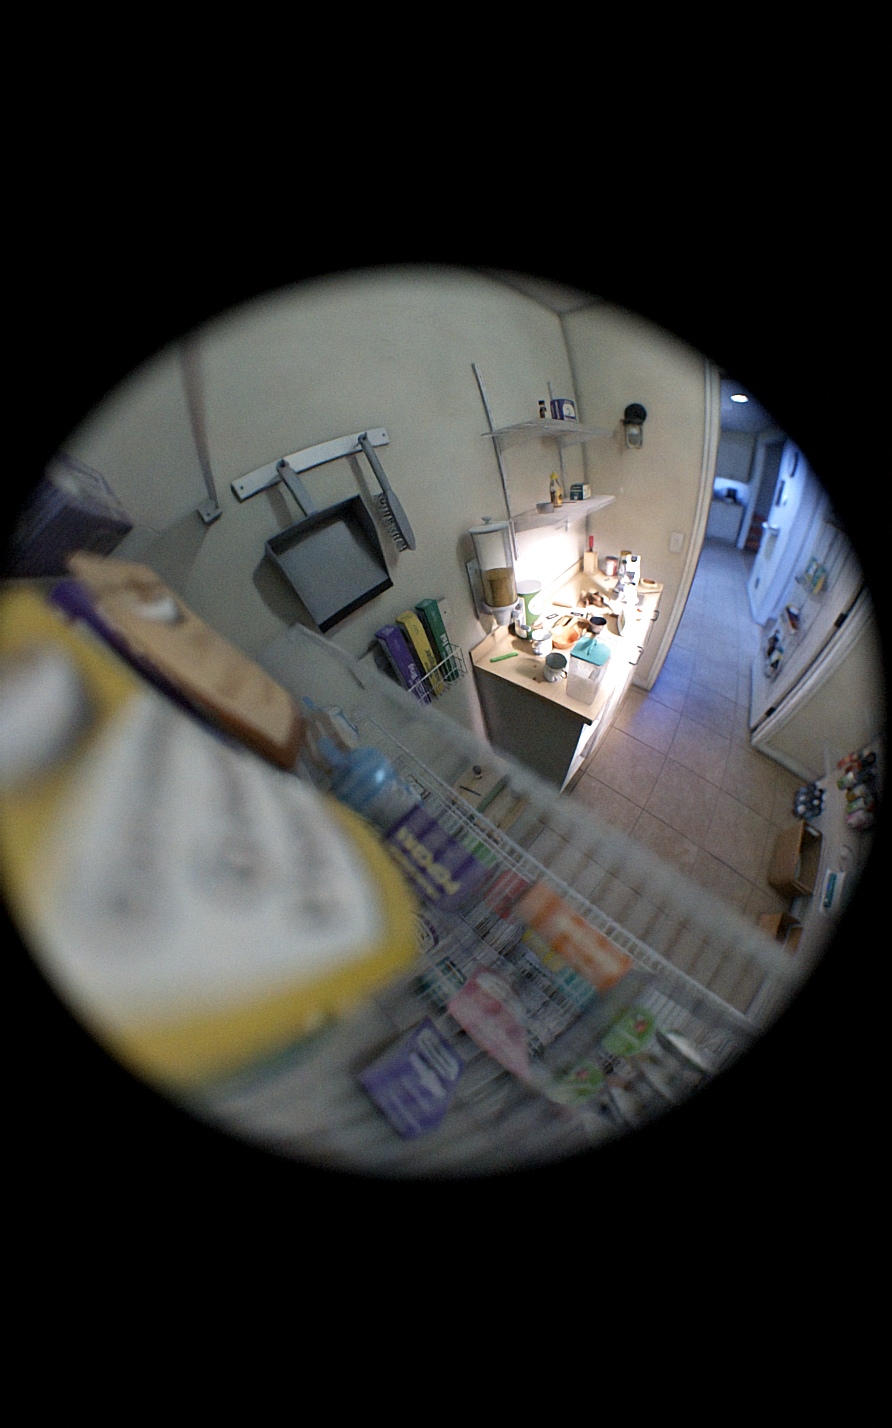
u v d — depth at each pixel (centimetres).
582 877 109.5
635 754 137.6
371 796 33.4
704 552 253.3
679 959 5.6
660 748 132.1
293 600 50.2
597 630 89.3
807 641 51.4
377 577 56.3
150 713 6.8
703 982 46.7
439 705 103.8
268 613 47.9
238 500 31.5
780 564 88.2
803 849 46.7
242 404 19.7
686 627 179.8
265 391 20.1
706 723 125.0
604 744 150.6
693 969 53.8
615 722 156.5
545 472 74.8
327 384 25.0
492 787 129.1
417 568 66.7
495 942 9.5
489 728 141.8
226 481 27.8
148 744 5.5
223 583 38.3
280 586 46.6
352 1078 5.7
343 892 7.5
